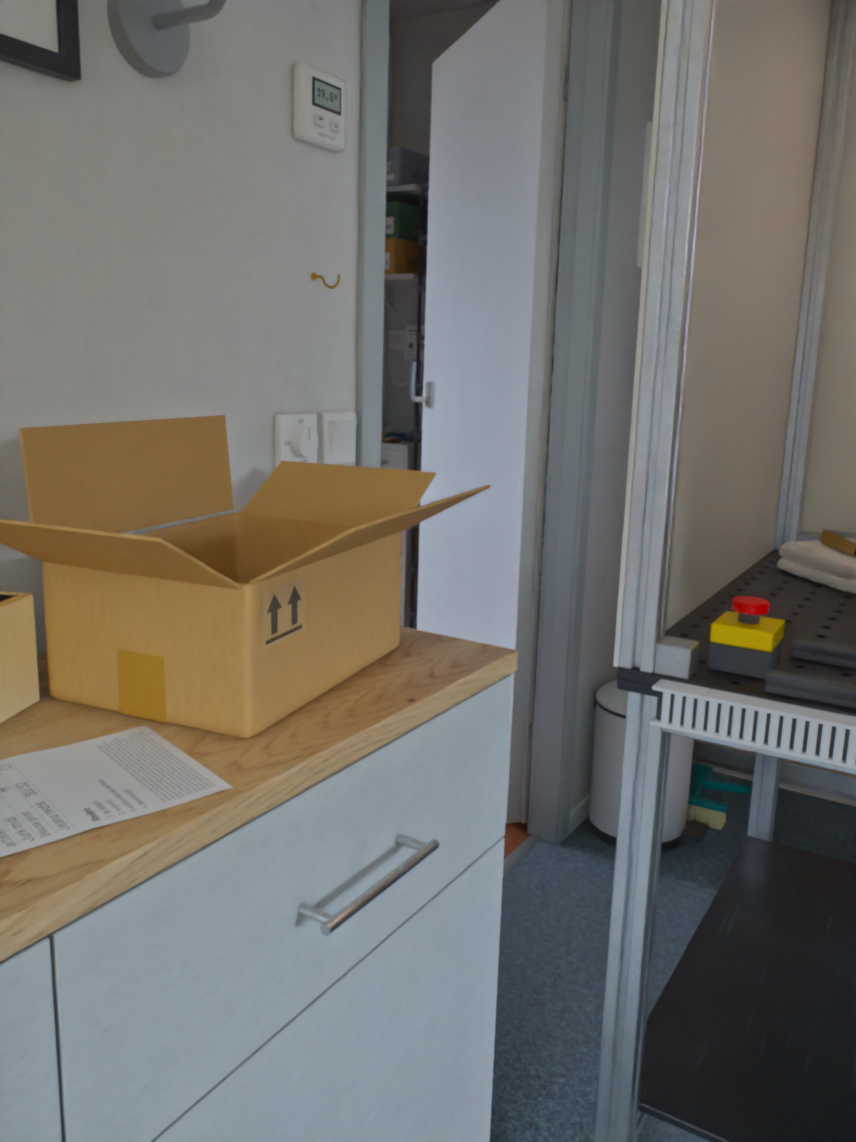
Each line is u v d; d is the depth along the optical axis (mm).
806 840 2385
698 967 1489
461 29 3410
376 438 1429
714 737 991
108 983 595
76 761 725
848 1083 1254
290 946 757
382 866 862
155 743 761
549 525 2207
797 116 1496
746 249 1325
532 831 2369
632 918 1123
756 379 1488
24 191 901
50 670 848
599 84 1974
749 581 1527
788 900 1686
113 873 584
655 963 1872
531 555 2264
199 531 1034
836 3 1611
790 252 1586
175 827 629
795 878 1760
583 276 2060
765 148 1343
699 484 1271
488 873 1063
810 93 1558
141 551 691
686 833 2311
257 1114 749
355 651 938
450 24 3430
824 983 1459
